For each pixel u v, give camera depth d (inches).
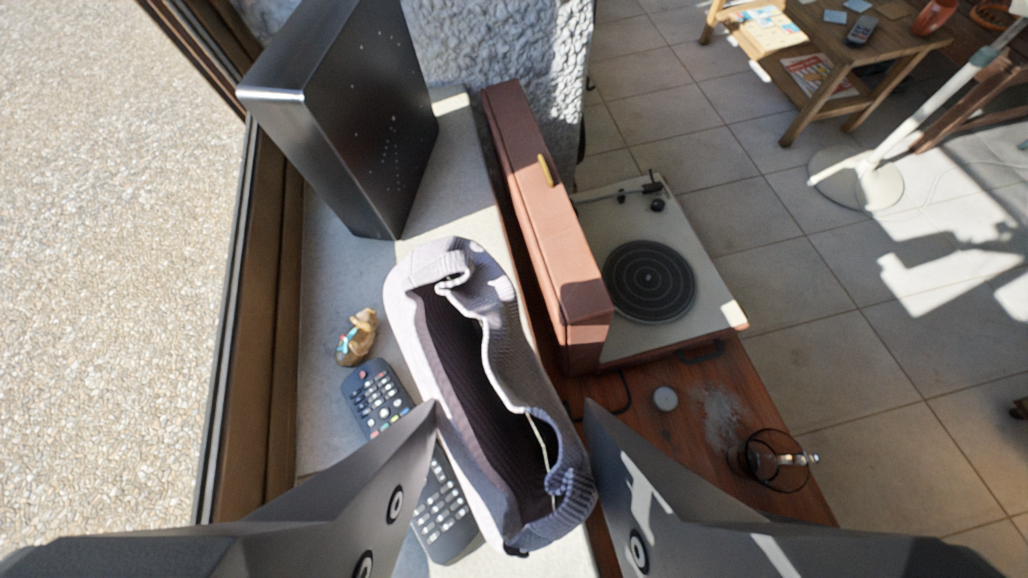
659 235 27.27
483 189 18.68
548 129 27.52
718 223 59.40
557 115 26.56
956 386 46.62
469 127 20.74
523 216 15.79
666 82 75.11
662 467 3.17
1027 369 47.04
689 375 25.71
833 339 50.12
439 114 21.36
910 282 53.11
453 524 11.68
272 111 11.08
